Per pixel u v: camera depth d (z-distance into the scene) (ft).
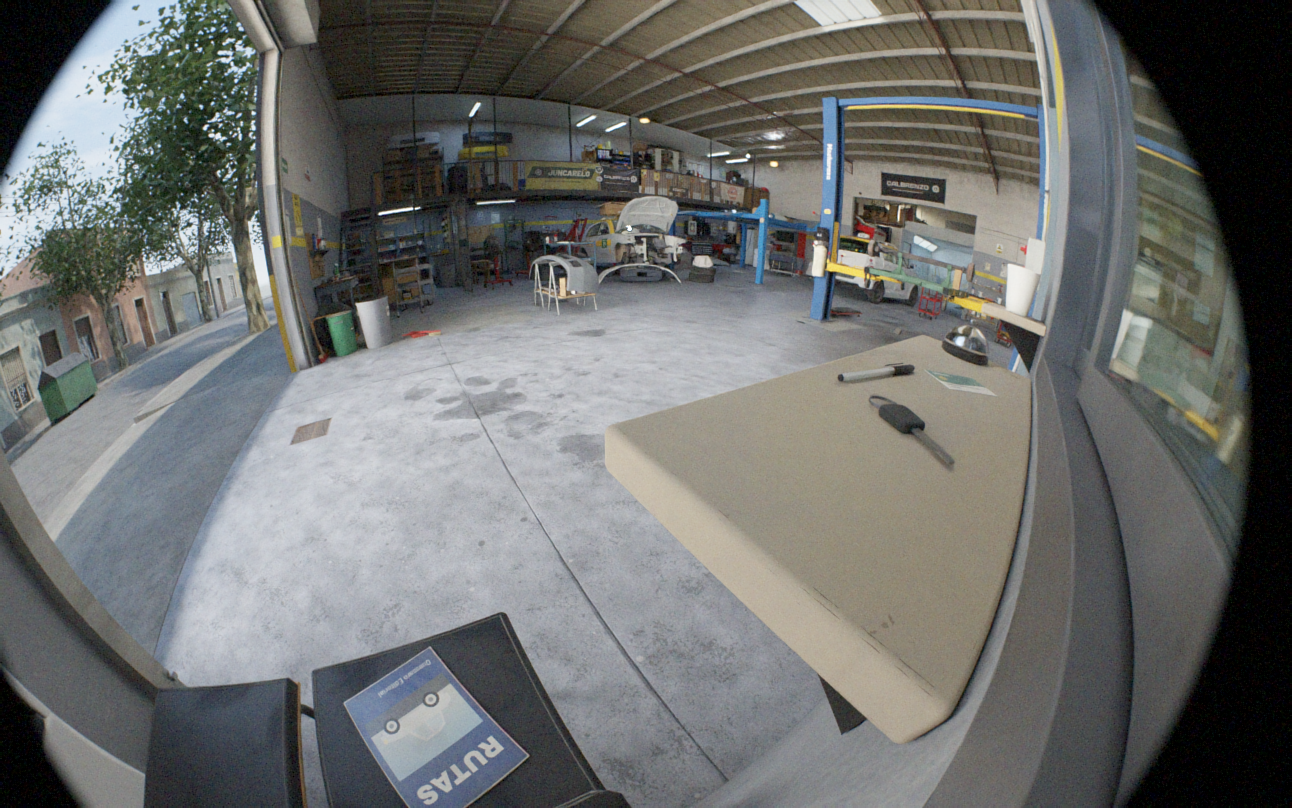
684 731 2.539
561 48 16.365
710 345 12.180
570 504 5.363
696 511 0.545
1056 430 0.411
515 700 1.593
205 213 14.147
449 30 12.557
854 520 0.480
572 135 33.680
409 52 14.024
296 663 2.713
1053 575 0.187
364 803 0.936
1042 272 2.435
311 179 13.072
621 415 7.780
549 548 4.604
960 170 20.229
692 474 0.603
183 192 11.759
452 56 15.772
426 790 1.077
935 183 23.271
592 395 8.673
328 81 13.790
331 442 6.894
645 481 0.657
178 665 2.030
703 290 23.361
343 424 7.618
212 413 8.514
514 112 27.372
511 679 1.703
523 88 22.728
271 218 8.717
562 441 6.905
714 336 13.200
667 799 1.986
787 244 40.947
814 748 0.763
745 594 0.478
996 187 17.740
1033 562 0.265
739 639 3.346
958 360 1.268
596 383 9.301
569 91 23.825
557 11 12.011
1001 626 0.254
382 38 11.563
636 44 15.686
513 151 31.844
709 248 47.337
